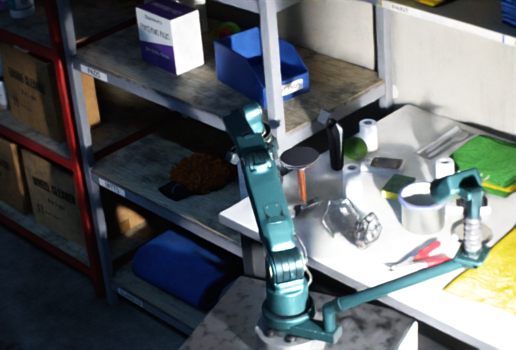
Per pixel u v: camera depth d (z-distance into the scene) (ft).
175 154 12.433
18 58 12.863
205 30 11.881
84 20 12.452
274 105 9.615
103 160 12.451
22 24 12.525
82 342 12.685
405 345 8.314
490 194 9.182
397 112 10.513
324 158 9.896
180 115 13.352
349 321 8.411
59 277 13.815
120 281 12.954
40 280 13.790
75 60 11.636
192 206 11.489
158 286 12.707
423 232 8.726
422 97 10.483
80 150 12.450
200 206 11.477
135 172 12.168
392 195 9.226
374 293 7.552
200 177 11.616
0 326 13.046
